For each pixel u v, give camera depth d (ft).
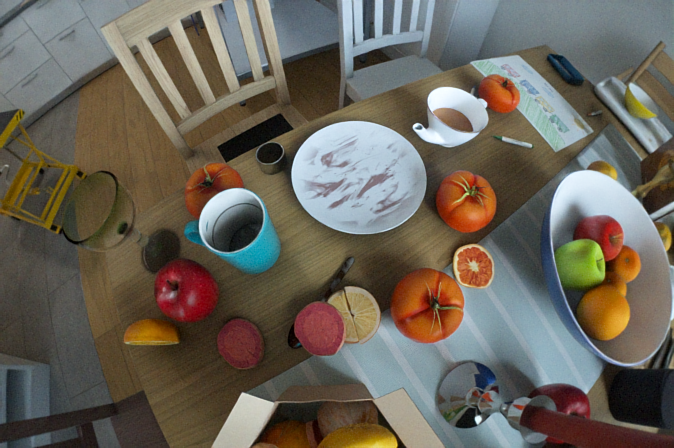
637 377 0.771
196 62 1.988
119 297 1.102
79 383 2.868
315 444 0.739
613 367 0.930
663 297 0.802
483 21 3.830
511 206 1.296
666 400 0.575
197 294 0.885
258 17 1.956
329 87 5.098
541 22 3.143
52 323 3.200
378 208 1.259
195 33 6.345
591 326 0.822
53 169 4.515
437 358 1.018
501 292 1.118
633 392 0.741
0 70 3.535
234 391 0.966
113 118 5.022
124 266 1.165
